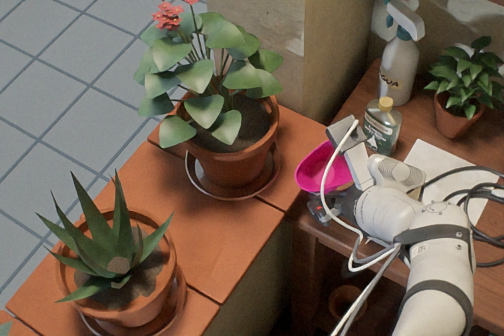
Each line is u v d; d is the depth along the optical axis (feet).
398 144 4.357
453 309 2.029
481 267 3.843
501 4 3.235
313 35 3.747
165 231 3.057
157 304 3.113
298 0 3.428
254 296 5.214
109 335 3.389
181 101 3.416
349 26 4.260
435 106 4.209
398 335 1.854
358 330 5.680
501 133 4.365
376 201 2.931
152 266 3.230
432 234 2.391
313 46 3.829
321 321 5.745
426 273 2.187
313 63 3.962
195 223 3.791
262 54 3.566
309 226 4.061
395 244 2.580
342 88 4.761
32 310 3.538
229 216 3.805
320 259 4.845
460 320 2.041
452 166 4.238
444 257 2.264
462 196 4.112
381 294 5.852
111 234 3.184
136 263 3.093
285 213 3.842
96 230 3.147
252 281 4.958
